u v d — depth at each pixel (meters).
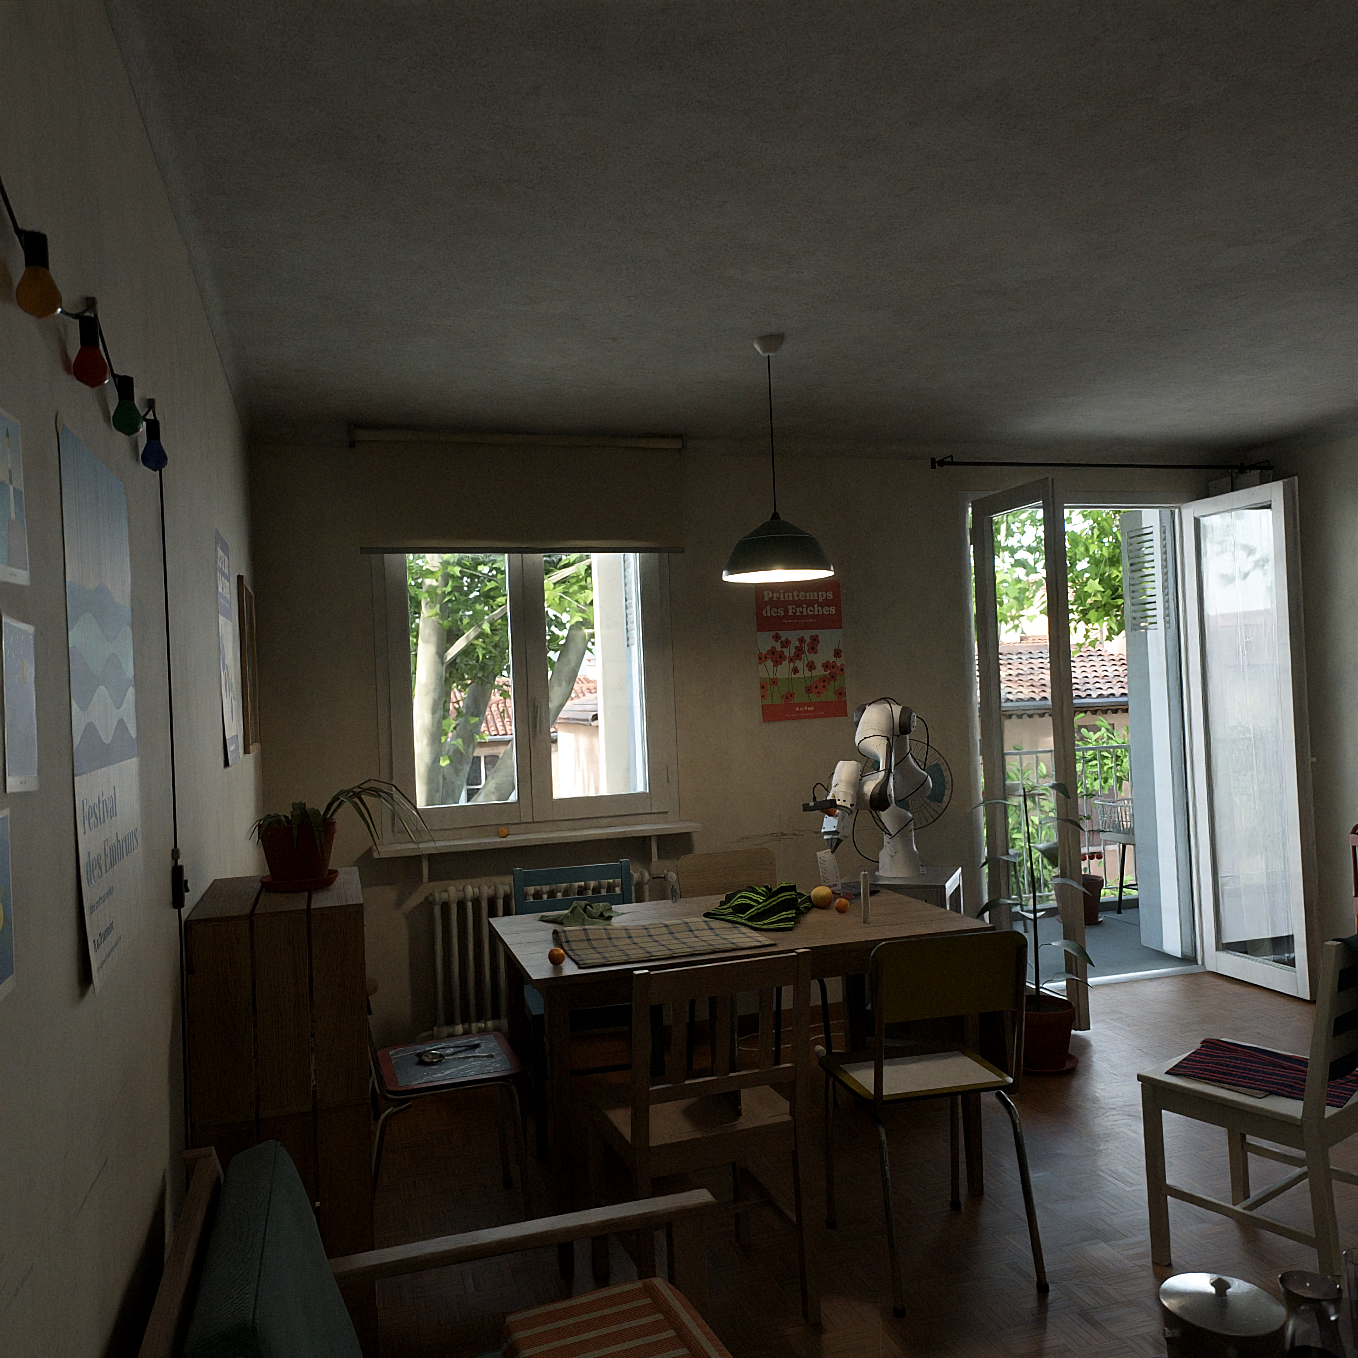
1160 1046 4.416
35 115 1.178
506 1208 3.249
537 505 4.498
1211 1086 2.732
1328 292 3.310
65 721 1.168
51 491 1.152
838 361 3.740
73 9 1.412
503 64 1.928
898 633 5.062
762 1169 3.429
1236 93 2.149
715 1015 2.808
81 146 1.406
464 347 3.425
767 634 4.876
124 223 1.694
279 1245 1.444
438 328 3.244
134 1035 1.492
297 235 2.581
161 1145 1.685
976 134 2.246
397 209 2.464
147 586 1.733
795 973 2.576
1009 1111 2.784
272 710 4.280
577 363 3.634
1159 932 5.799
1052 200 2.571
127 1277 1.409
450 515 4.397
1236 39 1.969
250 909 2.070
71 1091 1.144
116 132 1.671
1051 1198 3.173
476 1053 3.204
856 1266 2.845
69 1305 1.120
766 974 2.550
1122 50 1.980
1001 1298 2.680
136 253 1.792
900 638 5.065
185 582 2.198
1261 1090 2.682
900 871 4.183
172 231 2.276
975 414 4.575
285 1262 1.430
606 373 3.759
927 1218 3.081
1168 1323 1.644
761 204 2.513
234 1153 2.008
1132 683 5.923
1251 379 4.247
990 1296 2.689
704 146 2.239
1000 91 2.090
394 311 3.092
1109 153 2.358
